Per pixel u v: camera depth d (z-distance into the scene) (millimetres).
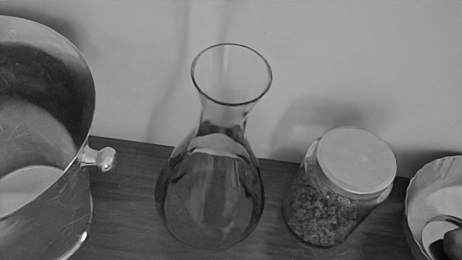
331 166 403
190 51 424
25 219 334
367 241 505
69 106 427
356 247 501
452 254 477
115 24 409
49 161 533
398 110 450
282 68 424
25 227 346
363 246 502
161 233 508
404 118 458
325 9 361
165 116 519
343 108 460
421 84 415
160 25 402
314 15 367
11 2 405
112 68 461
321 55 403
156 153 564
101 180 543
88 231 494
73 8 400
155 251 496
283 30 385
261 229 511
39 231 372
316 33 383
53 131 484
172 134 548
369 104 448
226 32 397
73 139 467
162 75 459
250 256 494
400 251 499
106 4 391
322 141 418
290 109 474
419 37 370
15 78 434
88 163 367
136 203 527
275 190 538
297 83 438
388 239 506
